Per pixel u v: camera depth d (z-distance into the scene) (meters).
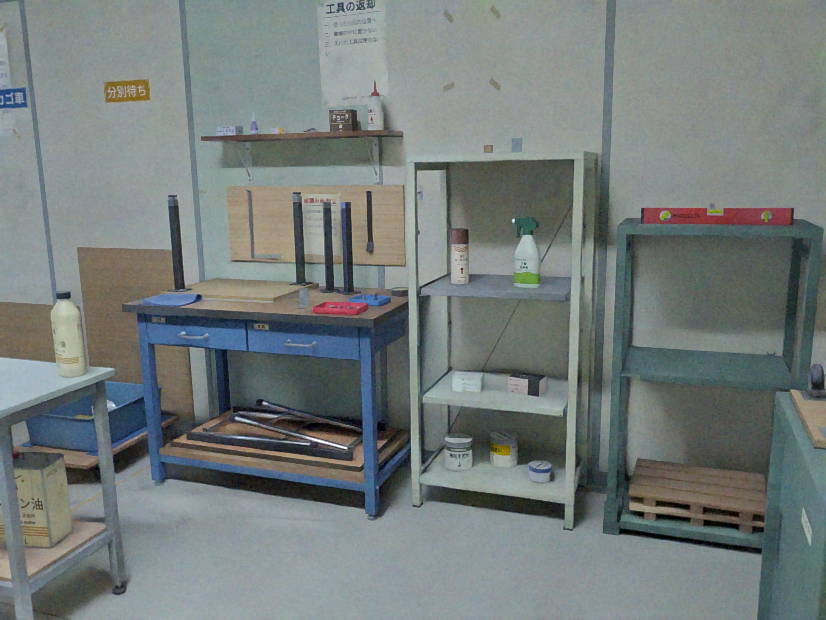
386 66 2.871
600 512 2.672
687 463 2.765
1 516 2.042
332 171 3.038
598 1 2.566
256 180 3.170
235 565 2.354
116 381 3.655
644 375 2.368
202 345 2.748
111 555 2.181
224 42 3.096
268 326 2.630
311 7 2.934
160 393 3.361
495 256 2.868
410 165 2.494
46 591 2.225
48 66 3.435
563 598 2.145
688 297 2.650
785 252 2.514
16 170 3.623
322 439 2.824
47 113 3.490
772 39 2.407
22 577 1.858
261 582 2.254
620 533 2.518
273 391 3.348
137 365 3.589
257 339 2.658
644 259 2.678
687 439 2.748
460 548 2.436
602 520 2.612
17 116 3.556
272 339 2.636
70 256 3.609
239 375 3.396
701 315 2.647
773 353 2.557
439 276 2.964
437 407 3.079
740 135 2.493
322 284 3.155
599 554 2.384
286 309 2.630
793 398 1.632
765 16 2.401
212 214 3.280
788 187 2.473
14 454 2.047
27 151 3.576
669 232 2.254
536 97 2.700
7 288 3.795
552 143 2.712
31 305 3.754
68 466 2.893
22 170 3.610
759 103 2.455
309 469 2.703
